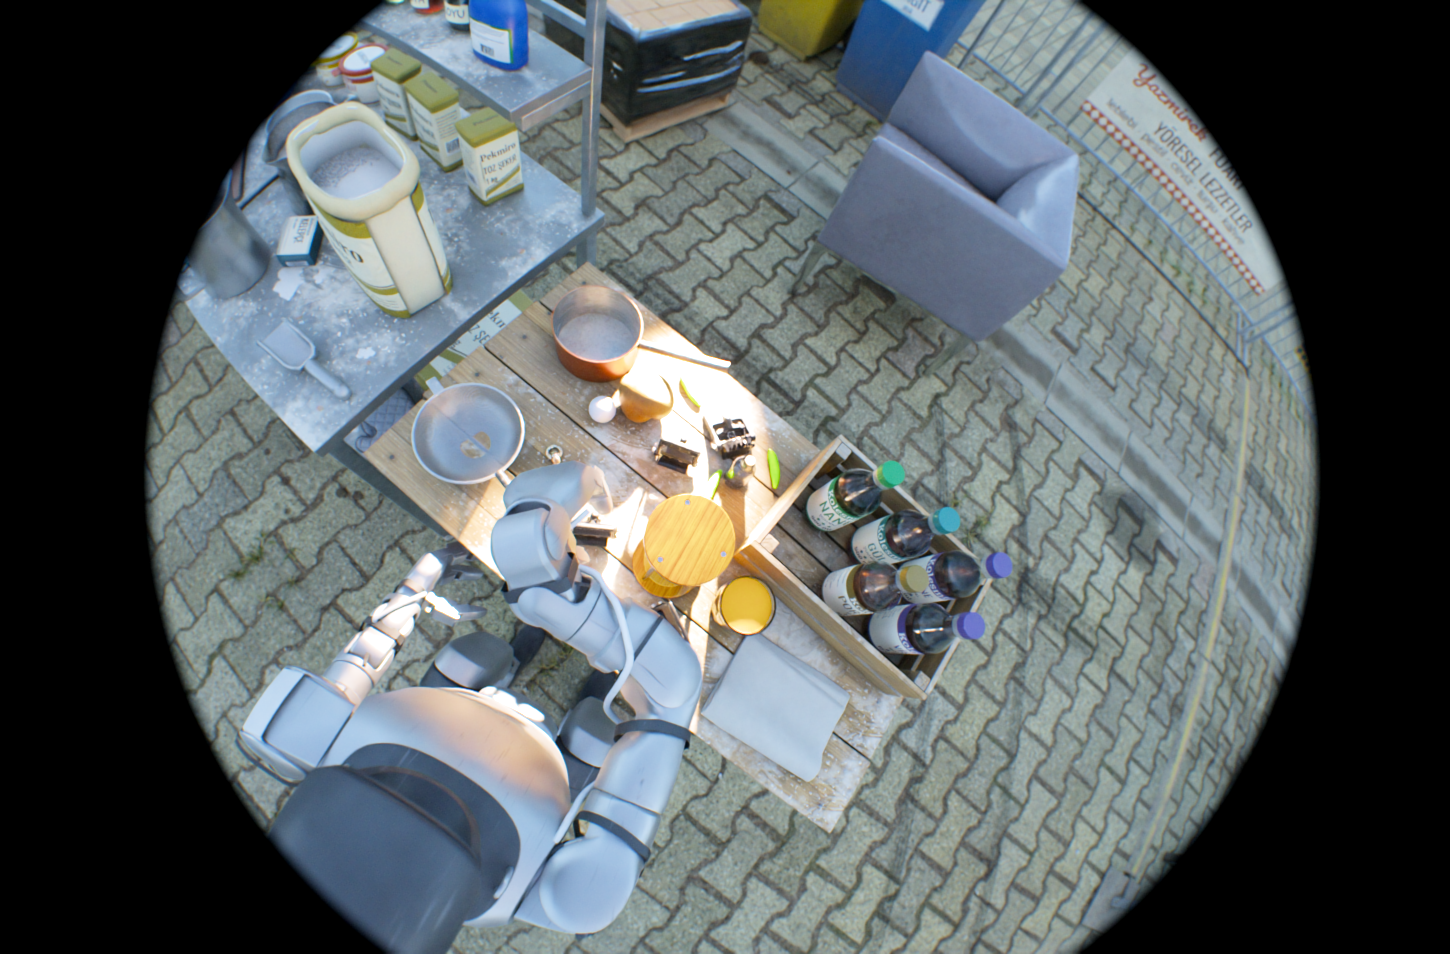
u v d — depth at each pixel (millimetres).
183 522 1231
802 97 2437
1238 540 2357
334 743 355
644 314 921
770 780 739
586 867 363
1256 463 2608
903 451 1929
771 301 1981
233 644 1191
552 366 846
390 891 189
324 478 1387
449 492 745
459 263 837
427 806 303
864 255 1689
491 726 438
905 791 1548
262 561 1276
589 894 352
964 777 1609
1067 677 1821
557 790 424
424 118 787
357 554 1354
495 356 832
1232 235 2589
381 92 803
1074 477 2128
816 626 790
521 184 900
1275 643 2247
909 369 2057
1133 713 1854
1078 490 2111
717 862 1354
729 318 1909
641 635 451
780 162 2244
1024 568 1914
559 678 1401
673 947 1254
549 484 478
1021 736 1702
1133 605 2010
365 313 770
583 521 738
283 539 1310
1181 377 2599
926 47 2108
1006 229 1387
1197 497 2344
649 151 2067
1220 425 2585
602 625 438
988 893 1503
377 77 775
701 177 2089
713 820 1387
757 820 1417
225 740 1105
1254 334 3097
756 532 770
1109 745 1783
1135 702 1871
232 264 670
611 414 815
